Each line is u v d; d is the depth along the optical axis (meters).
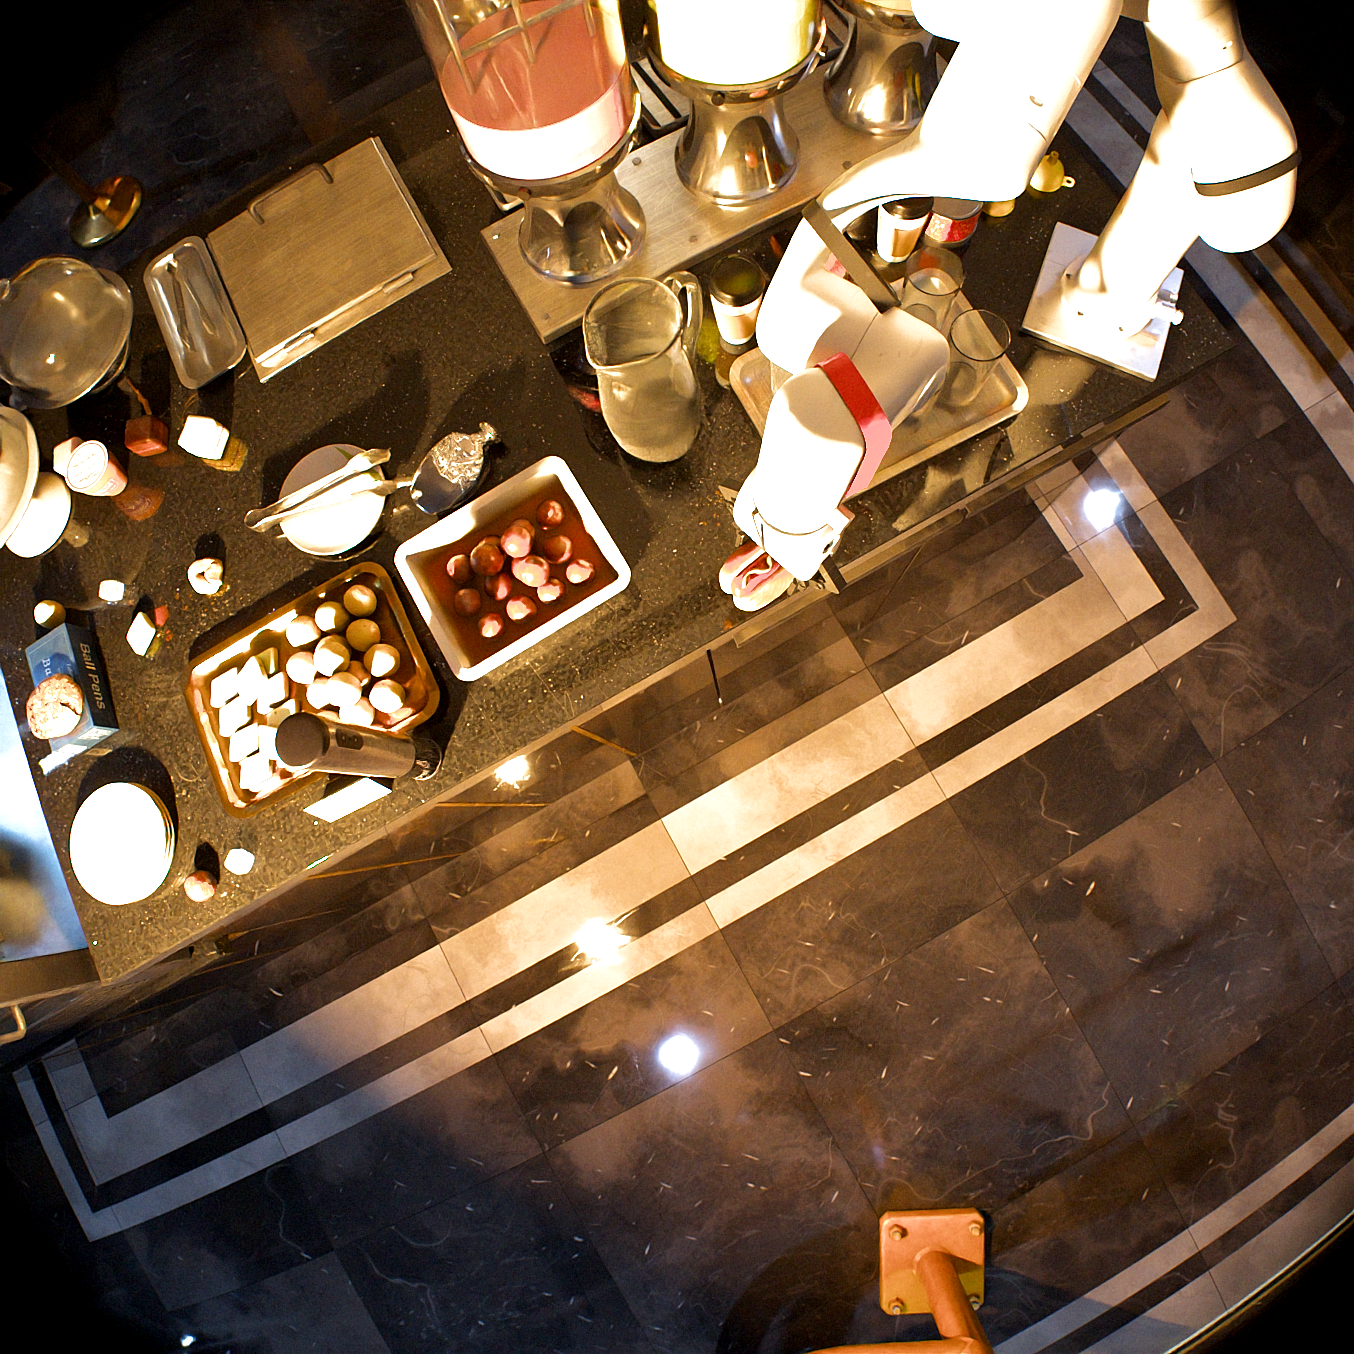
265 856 0.890
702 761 1.767
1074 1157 1.559
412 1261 1.622
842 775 1.738
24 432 0.892
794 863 1.713
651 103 1.005
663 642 0.897
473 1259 1.614
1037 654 1.750
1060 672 1.739
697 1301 1.566
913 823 1.709
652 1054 1.667
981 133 0.435
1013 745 1.720
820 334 0.519
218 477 0.981
